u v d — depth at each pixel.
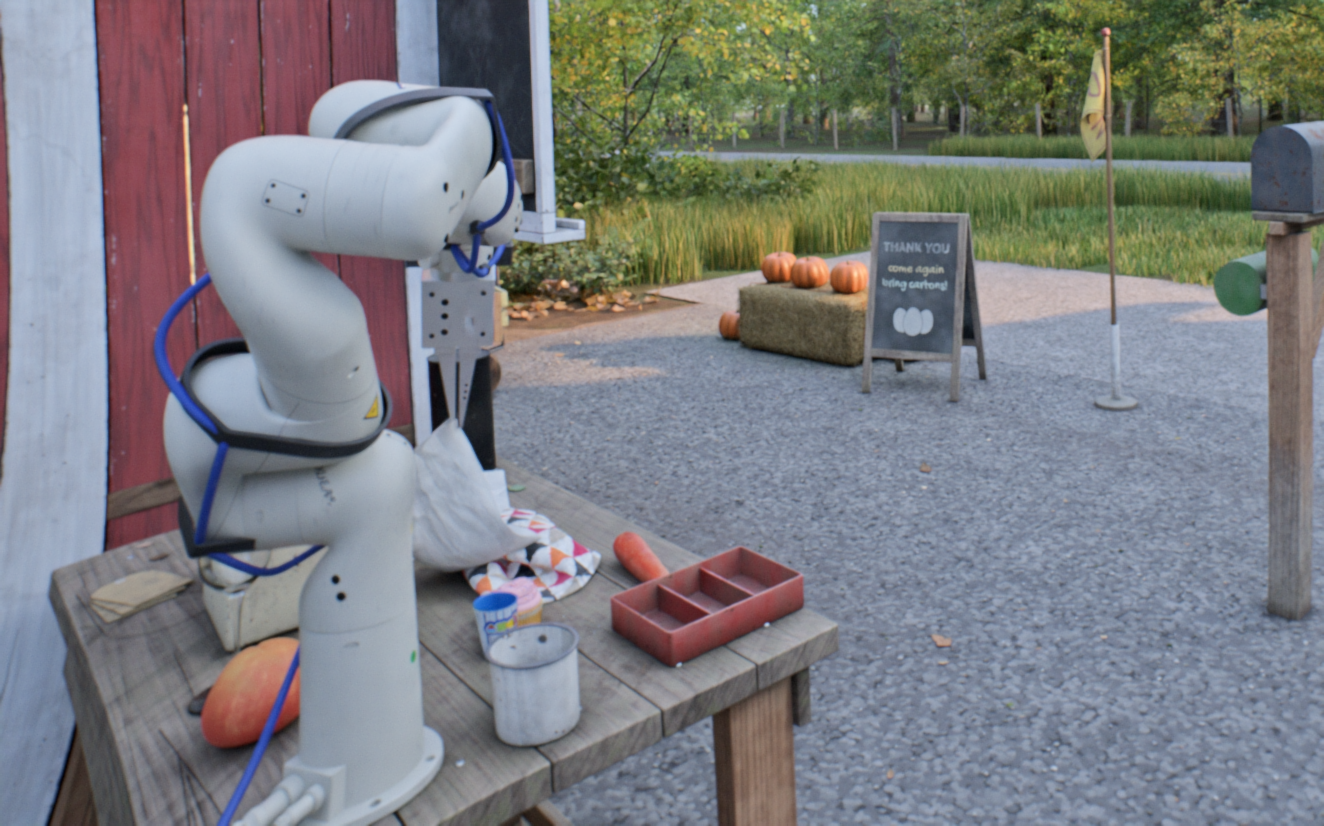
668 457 4.143
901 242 5.036
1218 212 11.698
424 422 1.786
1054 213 11.720
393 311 1.760
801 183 11.461
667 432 4.466
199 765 0.952
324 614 0.849
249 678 0.954
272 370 0.745
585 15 12.466
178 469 0.769
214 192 0.716
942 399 4.817
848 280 5.569
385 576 0.869
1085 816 1.933
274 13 1.631
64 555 1.438
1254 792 1.977
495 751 0.930
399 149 0.766
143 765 0.970
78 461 1.441
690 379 5.330
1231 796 1.968
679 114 16.228
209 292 1.556
